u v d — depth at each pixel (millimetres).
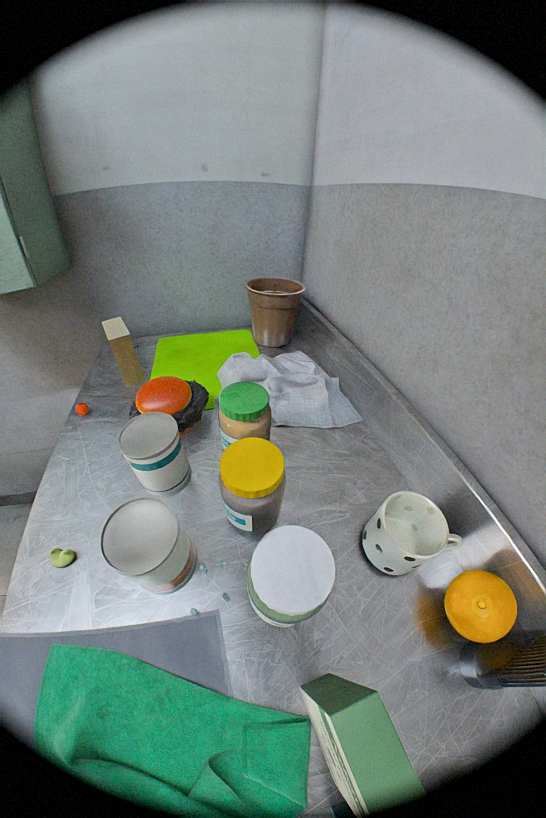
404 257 354
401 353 405
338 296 570
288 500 368
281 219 632
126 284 640
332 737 111
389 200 352
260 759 149
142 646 222
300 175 565
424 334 349
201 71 365
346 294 536
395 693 195
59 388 781
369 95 310
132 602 254
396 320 402
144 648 220
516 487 239
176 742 159
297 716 183
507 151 170
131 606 251
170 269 649
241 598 269
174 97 390
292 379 522
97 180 459
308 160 543
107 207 504
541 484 210
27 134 319
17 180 322
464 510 285
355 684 147
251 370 551
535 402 212
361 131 360
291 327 686
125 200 507
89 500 344
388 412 420
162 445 307
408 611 257
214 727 173
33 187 373
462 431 309
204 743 161
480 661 181
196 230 600
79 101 338
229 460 276
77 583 260
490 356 255
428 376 355
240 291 745
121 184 482
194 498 362
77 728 142
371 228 411
